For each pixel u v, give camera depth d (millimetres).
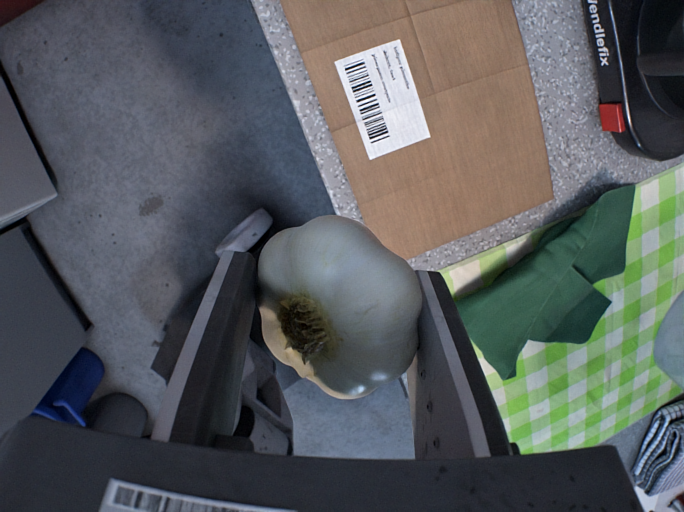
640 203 326
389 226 296
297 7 230
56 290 1101
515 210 306
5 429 719
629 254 347
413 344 89
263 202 1188
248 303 95
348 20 238
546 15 253
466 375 74
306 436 1579
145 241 1178
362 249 86
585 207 319
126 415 1292
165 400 59
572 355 385
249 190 1168
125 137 1052
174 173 1115
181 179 1125
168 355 1152
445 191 292
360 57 248
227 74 1034
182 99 1040
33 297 986
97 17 909
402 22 242
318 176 1182
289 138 1127
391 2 236
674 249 355
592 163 304
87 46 935
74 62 944
